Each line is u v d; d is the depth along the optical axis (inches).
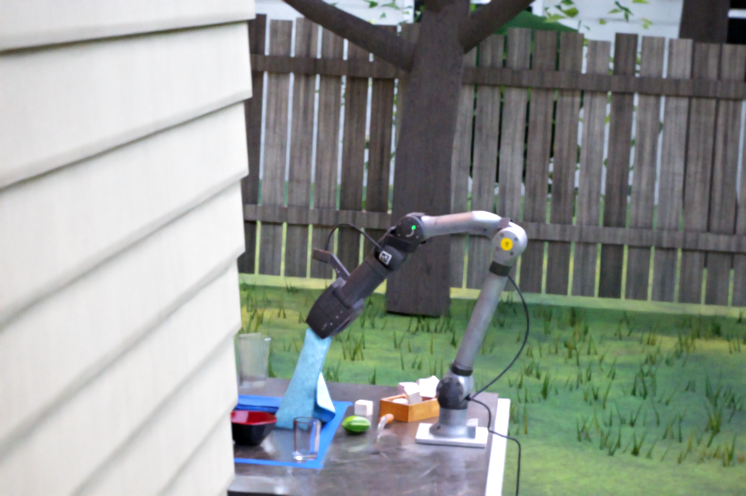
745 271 483.11
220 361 124.79
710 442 344.54
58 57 80.94
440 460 183.99
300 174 490.78
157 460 105.57
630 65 480.47
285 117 489.63
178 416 111.45
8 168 73.07
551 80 481.79
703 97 479.65
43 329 80.84
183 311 111.49
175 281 106.94
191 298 113.91
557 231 485.52
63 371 83.51
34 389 79.07
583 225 485.60
